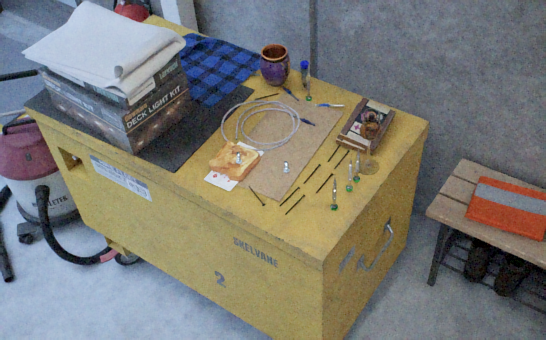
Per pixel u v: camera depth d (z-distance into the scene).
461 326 2.341
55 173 2.507
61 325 2.430
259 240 1.665
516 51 1.941
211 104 1.929
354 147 1.755
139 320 2.423
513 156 2.208
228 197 1.670
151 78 1.717
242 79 2.007
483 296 2.424
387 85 2.334
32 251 2.681
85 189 2.188
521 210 2.131
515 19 1.877
